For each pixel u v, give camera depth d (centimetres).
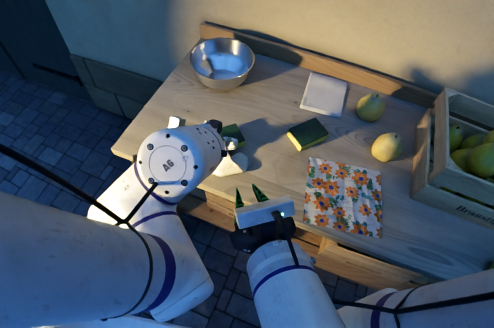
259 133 87.0
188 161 38.7
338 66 97.2
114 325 56.5
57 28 144.5
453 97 77.0
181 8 106.6
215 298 137.3
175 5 106.4
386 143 77.7
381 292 46.5
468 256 69.1
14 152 19.5
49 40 157.1
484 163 64.6
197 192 142.0
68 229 20.7
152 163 39.4
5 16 153.0
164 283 32.3
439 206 74.6
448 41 78.2
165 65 136.7
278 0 90.1
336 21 88.3
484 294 18.8
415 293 31.6
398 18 79.5
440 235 72.0
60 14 133.7
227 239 152.6
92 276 21.5
